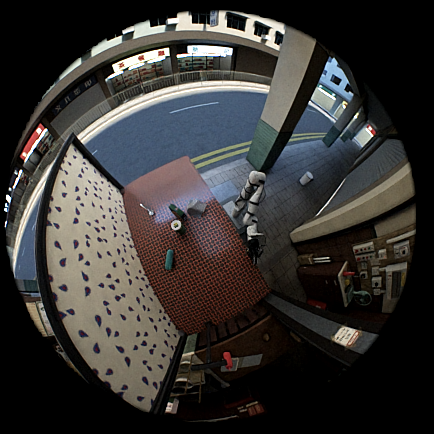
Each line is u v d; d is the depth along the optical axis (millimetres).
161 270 807
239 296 755
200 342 622
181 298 744
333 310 803
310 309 360
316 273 1024
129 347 229
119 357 149
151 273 795
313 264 1213
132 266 684
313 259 1221
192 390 231
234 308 723
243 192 936
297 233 1462
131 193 1015
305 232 1301
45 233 136
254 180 741
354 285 580
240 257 853
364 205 445
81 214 393
